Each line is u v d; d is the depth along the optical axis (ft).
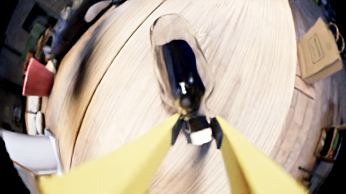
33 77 0.352
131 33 0.447
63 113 0.449
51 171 0.263
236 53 0.322
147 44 0.402
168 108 0.327
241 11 0.358
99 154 0.337
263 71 0.288
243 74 0.302
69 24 0.433
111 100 0.378
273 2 0.336
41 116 0.504
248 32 0.329
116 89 0.384
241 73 0.305
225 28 0.352
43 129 0.493
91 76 0.438
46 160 0.256
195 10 0.401
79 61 0.503
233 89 0.300
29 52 2.287
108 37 0.477
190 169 0.269
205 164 0.264
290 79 0.253
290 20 0.290
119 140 0.335
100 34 0.508
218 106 0.299
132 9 0.499
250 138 0.253
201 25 0.375
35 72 0.373
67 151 0.384
